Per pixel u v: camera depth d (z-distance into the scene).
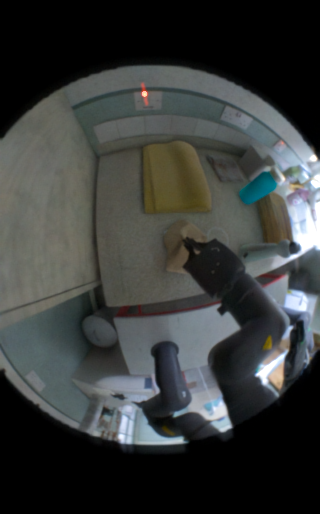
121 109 0.166
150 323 0.420
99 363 0.626
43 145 0.086
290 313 0.259
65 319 0.668
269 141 0.168
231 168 0.358
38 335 0.354
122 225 0.352
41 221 0.141
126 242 0.350
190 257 0.275
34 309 0.102
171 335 0.418
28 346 0.237
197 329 0.419
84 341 0.790
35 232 0.127
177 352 0.404
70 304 0.790
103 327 0.773
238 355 0.074
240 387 0.068
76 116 0.129
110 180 0.359
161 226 0.352
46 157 0.111
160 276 0.346
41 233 0.142
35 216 0.124
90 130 0.223
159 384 0.204
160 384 0.202
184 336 0.417
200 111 0.172
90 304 1.117
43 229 0.147
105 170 0.361
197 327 0.419
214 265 0.210
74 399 0.235
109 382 0.435
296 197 0.275
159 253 0.348
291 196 0.314
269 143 0.181
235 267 0.182
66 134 0.137
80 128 0.184
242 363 0.064
